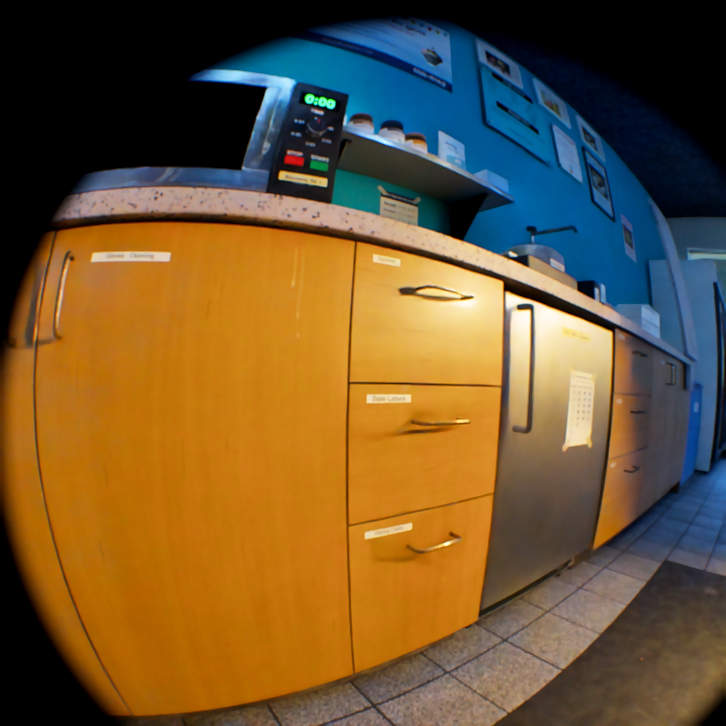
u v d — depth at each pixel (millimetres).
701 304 2530
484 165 1498
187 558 437
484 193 1257
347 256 526
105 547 359
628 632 831
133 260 340
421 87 1207
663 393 1541
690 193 2751
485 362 727
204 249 399
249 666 502
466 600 798
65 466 318
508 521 851
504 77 1501
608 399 1111
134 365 370
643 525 1646
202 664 450
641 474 1434
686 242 3484
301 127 497
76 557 327
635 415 1286
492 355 736
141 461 390
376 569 635
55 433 305
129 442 378
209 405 441
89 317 317
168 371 400
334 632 597
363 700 660
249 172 468
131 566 384
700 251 3371
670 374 1615
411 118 1216
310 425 532
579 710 578
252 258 442
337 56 932
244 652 496
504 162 1580
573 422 975
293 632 548
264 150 442
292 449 520
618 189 2527
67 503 321
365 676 743
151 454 398
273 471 506
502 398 782
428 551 650
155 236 351
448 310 655
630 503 1391
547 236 1840
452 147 1141
